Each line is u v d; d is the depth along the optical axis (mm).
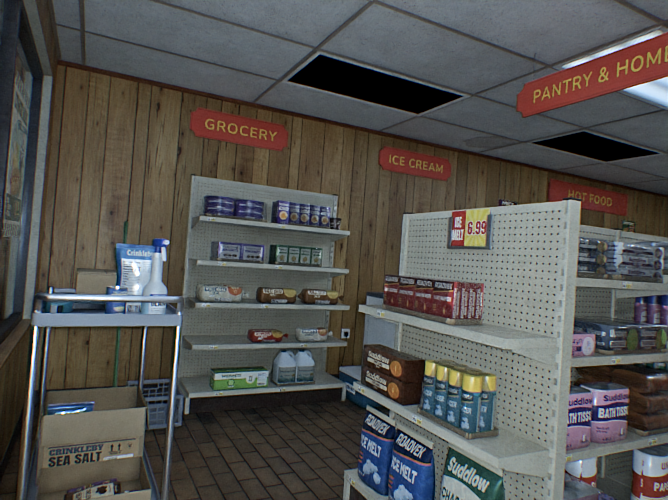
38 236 2901
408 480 1799
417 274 2214
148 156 3464
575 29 2321
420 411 1771
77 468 1840
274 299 3476
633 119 3560
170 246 3544
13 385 2320
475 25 2352
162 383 3527
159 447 2631
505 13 2222
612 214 5992
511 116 3694
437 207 4702
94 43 2890
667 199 6552
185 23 2552
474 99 3384
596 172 5448
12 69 1915
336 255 4189
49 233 3185
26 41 2315
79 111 3257
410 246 2278
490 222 1817
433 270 2114
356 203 4275
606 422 1775
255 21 2475
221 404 3300
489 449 1480
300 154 4017
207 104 3654
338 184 4188
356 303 4290
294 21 2445
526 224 1681
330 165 4149
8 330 2342
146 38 2770
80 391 2200
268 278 3850
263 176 3869
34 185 2887
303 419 3251
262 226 3510
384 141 4404
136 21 2569
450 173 4752
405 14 2289
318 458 2637
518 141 4370
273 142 3888
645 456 1889
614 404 1796
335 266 4186
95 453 1940
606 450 1751
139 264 1784
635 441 1829
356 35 2550
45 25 2401
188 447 2659
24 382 2788
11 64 1913
